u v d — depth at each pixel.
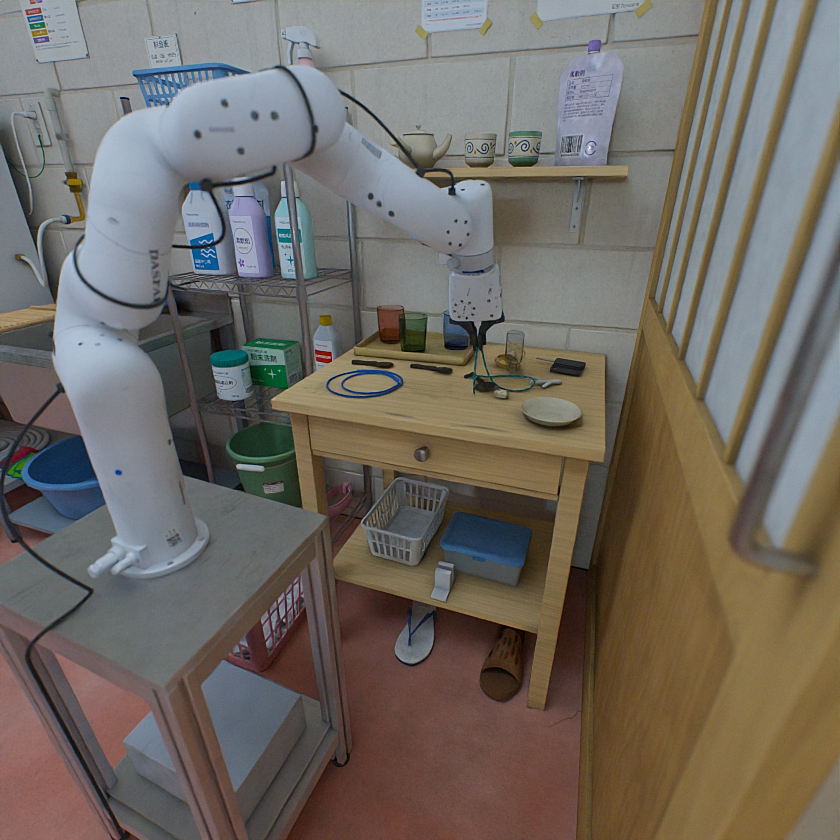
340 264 1.393
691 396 0.544
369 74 1.159
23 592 0.614
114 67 1.370
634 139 1.039
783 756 0.254
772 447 0.219
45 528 1.560
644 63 0.981
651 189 1.067
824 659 0.222
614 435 1.333
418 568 1.255
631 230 1.113
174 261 1.588
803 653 0.236
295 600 1.291
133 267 0.517
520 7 1.010
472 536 1.238
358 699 1.155
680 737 0.432
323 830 0.918
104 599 0.603
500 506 1.563
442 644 1.296
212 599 0.603
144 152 0.520
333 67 1.183
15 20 1.412
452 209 0.683
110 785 0.847
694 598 0.453
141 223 0.509
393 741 1.067
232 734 0.839
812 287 0.316
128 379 0.538
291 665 1.238
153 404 0.575
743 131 0.541
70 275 0.537
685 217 0.823
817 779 0.252
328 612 0.819
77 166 1.562
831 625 0.217
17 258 1.600
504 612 1.124
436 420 0.875
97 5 1.311
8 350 1.225
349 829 0.920
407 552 1.305
